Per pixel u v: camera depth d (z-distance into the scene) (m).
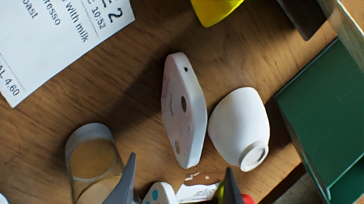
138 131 0.374
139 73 0.331
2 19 0.244
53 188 0.368
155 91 0.352
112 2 0.277
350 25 0.241
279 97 0.432
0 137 0.302
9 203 0.352
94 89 0.319
